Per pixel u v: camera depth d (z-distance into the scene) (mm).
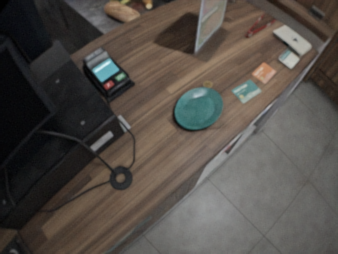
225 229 1351
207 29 592
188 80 600
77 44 1511
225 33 697
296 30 749
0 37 198
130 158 506
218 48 661
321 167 1563
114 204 463
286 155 1577
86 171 485
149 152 515
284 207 1427
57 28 2010
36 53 336
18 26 232
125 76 555
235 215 1390
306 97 1816
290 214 1409
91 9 805
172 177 497
